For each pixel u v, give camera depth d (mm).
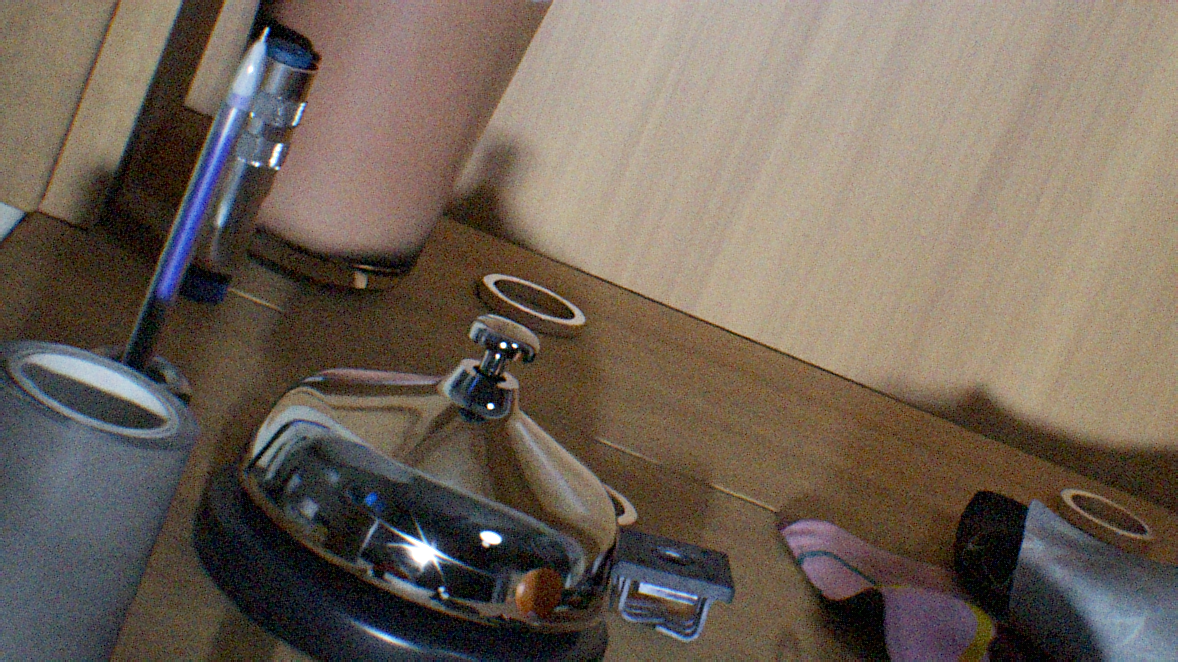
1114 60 898
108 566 477
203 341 694
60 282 690
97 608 480
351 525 551
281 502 558
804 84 895
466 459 563
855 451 839
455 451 564
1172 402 921
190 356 681
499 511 557
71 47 712
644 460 755
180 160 829
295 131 719
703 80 894
